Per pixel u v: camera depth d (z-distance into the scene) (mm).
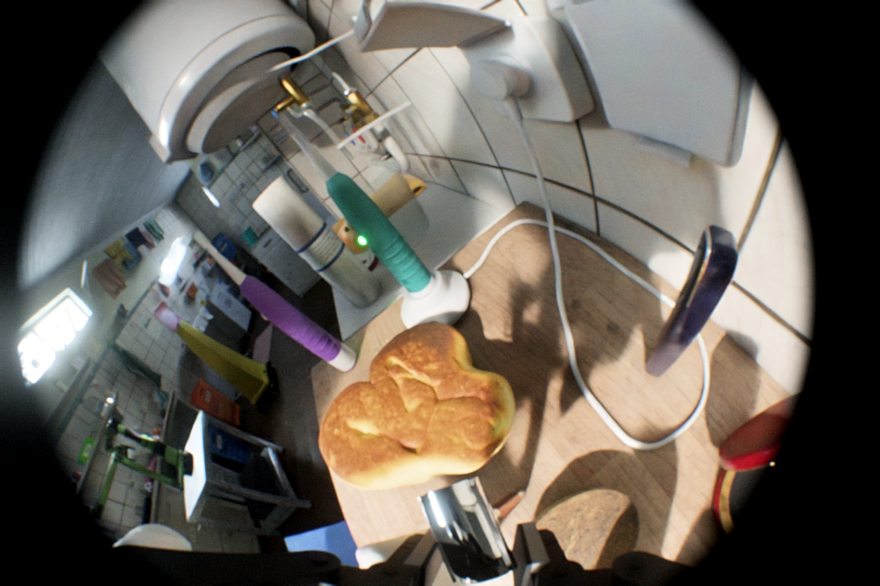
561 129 154
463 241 393
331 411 184
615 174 134
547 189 246
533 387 164
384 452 134
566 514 68
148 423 778
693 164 52
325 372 300
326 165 160
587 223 217
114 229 991
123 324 970
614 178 138
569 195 216
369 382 194
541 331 189
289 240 318
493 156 295
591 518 56
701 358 74
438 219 476
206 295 2687
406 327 277
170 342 1605
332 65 416
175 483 369
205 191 2908
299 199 303
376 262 486
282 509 775
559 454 117
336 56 351
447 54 173
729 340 55
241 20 100
